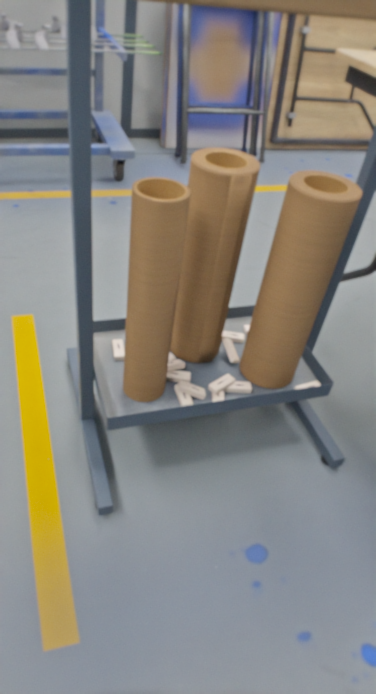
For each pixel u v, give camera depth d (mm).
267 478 1106
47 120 2474
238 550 973
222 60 2427
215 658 824
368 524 1045
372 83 1043
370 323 1592
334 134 2797
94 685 776
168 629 852
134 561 936
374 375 1404
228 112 2370
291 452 1168
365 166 899
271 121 2651
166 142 2569
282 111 2638
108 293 1574
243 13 2334
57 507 1002
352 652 850
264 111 2419
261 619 879
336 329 1550
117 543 959
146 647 826
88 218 796
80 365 1005
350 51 1095
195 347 1090
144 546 960
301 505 1063
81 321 930
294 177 849
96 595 882
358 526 1039
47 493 1023
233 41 2392
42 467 1069
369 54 1094
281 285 918
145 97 2533
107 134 2187
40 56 2275
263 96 2583
